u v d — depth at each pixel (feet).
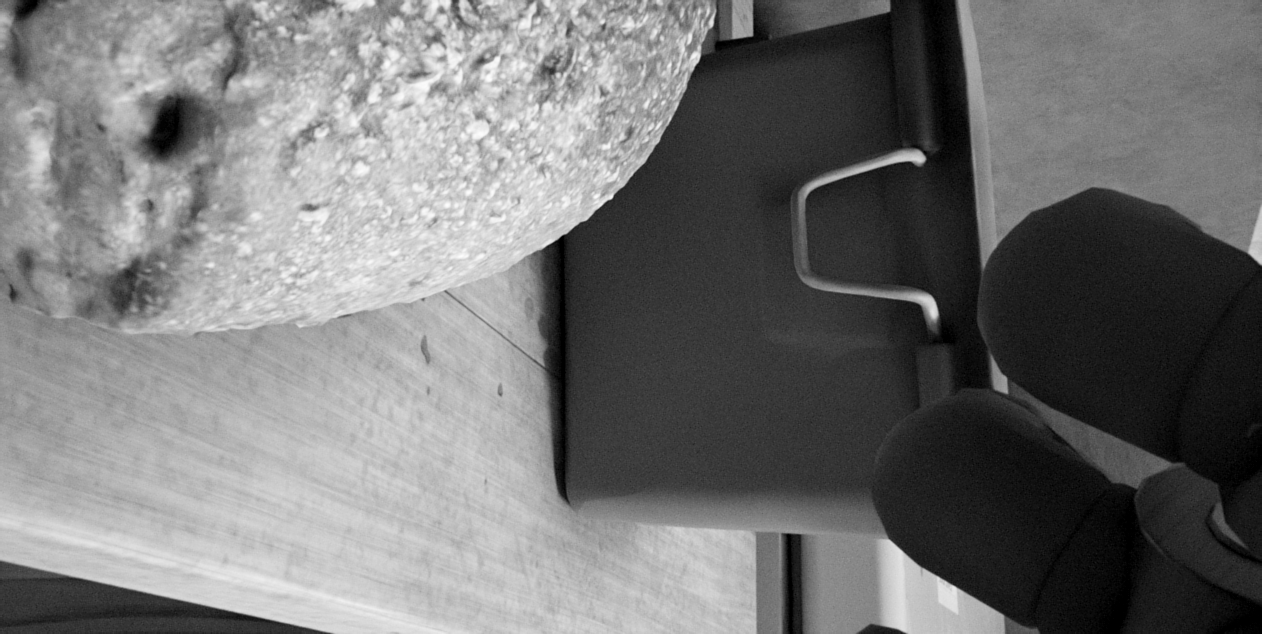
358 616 1.010
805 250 1.211
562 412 1.435
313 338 0.963
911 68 1.298
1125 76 3.485
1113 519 0.304
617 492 1.366
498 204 0.694
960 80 1.272
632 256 1.419
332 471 0.970
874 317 1.290
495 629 1.215
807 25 3.298
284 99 0.565
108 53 0.545
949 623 3.072
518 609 1.270
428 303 1.149
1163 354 0.249
